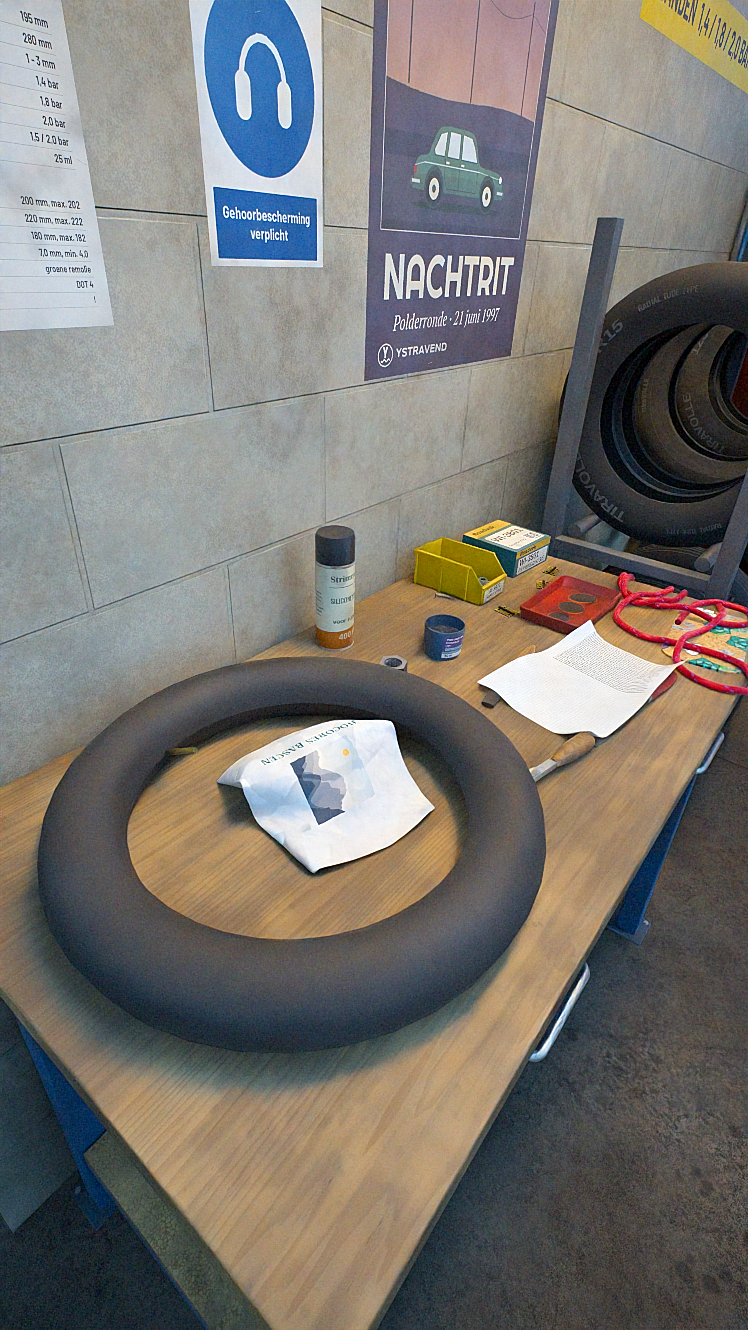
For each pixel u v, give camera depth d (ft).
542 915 2.278
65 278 2.261
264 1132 1.697
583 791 2.814
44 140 2.082
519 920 2.060
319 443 3.508
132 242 2.395
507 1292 3.704
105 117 2.194
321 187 2.948
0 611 2.488
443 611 4.178
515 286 4.451
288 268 2.963
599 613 4.055
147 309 2.523
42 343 2.278
